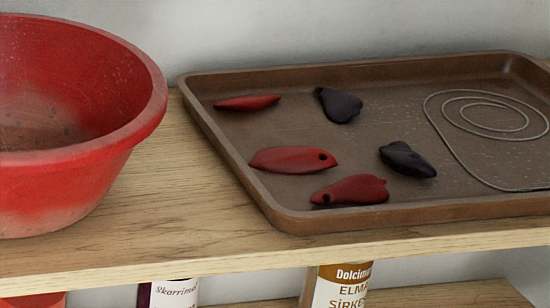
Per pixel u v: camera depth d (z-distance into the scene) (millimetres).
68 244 876
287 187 958
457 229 914
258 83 1124
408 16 1163
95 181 855
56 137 1030
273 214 895
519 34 1205
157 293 1090
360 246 891
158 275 863
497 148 1033
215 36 1126
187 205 934
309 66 1130
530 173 993
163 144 1031
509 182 978
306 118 1078
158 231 897
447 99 1124
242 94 1121
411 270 1351
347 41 1163
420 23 1171
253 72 1118
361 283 1132
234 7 1113
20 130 1041
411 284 1363
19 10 1064
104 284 856
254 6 1118
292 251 879
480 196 906
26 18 1032
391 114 1091
